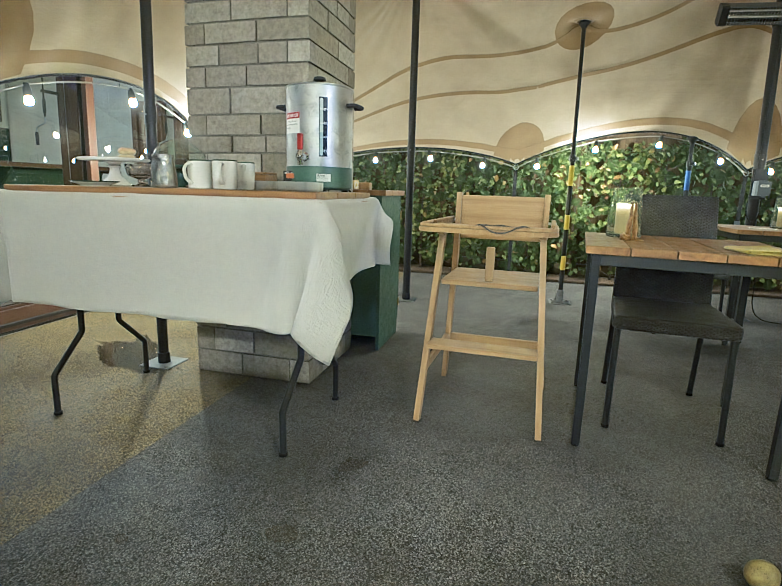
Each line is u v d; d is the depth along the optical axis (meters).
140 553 1.224
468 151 5.021
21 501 1.400
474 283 1.932
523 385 2.405
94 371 2.406
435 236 5.988
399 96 4.560
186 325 3.253
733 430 1.979
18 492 1.441
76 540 1.257
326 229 1.453
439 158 5.625
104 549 1.231
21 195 1.729
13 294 1.809
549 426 1.983
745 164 4.514
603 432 1.942
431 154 5.069
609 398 1.959
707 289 2.158
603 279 5.380
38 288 1.781
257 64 2.129
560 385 2.417
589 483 1.591
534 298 4.433
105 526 1.315
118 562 1.190
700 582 1.177
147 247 1.630
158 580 1.141
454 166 5.567
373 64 4.212
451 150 5.524
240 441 1.794
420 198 5.951
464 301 4.226
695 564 1.237
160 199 1.585
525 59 4.150
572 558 1.255
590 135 4.656
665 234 2.213
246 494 1.483
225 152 2.241
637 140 5.259
